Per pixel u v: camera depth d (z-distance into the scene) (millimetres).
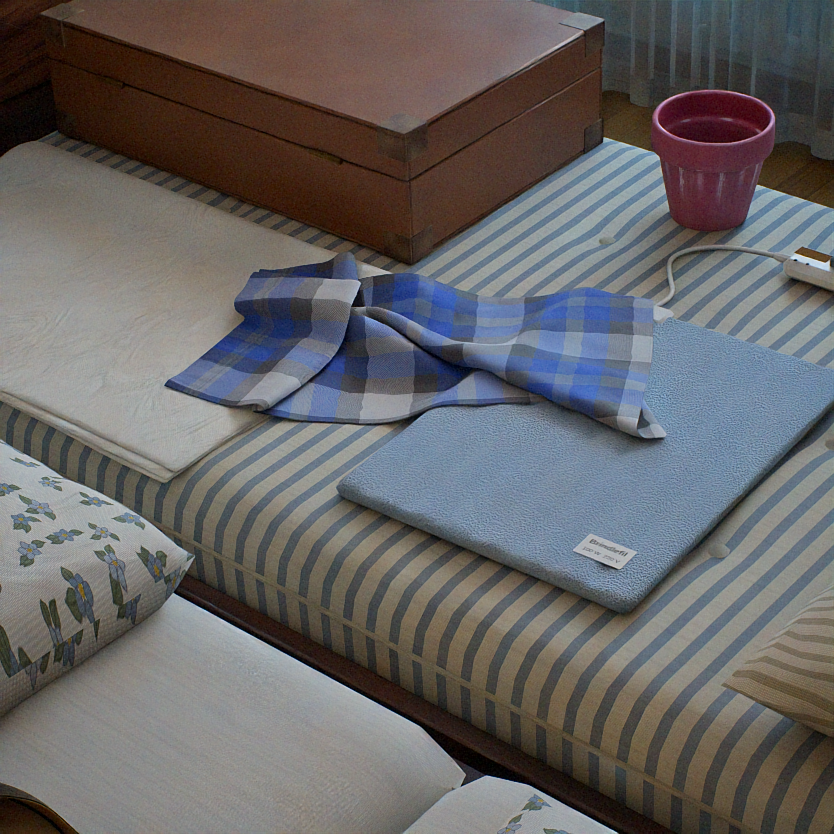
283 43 2413
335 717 1670
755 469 1901
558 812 1572
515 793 1590
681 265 2263
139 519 1783
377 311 2132
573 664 1717
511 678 1738
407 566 1834
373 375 2099
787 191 3486
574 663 1718
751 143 2239
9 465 1788
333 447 1993
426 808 1635
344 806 1590
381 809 1603
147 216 2396
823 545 1831
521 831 1449
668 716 1659
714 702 1661
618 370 2032
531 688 1727
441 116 2240
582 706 1698
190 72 2383
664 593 1783
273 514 1912
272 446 1998
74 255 2331
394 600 1817
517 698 1739
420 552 1849
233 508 1931
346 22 2458
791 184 3507
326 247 2333
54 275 2293
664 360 2063
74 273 2295
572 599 1782
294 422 2033
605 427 1971
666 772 1654
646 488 1882
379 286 2207
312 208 2353
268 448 1996
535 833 1441
